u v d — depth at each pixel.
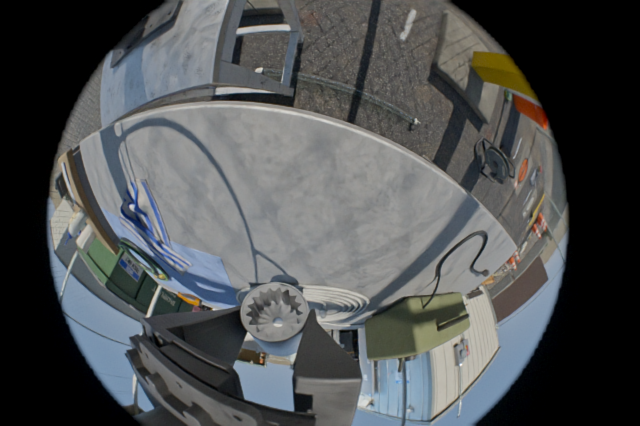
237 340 0.081
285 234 0.157
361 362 2.609
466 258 0.187
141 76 0.055
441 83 0.408
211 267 0.225
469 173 0.738
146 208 0.134
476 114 0.432
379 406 1.395
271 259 0.191
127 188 0.115
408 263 0.189
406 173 0.103
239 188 0.122
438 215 0.128
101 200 0.130
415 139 0.690
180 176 0.112
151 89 0.079
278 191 0.123
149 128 0.074
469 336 1.417
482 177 0.721
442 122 0.571
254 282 0.246
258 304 0.110
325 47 0.418
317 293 0.248
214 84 0.110
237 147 0.097
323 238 0.158
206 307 2.722
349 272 0.204
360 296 0.254
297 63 0.487
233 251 0.186
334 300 0.277
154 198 0.130
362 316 0.392
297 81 0.556
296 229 0.151
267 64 0.485
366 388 1.908
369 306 0.320
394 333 0.256
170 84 0.086
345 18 0.274
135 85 0.060
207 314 0.068
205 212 0.142
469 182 0.787
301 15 0.276
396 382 1.502
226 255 0.194
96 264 0.362
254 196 0.127
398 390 1.340
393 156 0.096
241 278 0.241
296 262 0.192
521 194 0.625
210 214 0.144
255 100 0.619
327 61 0.474
